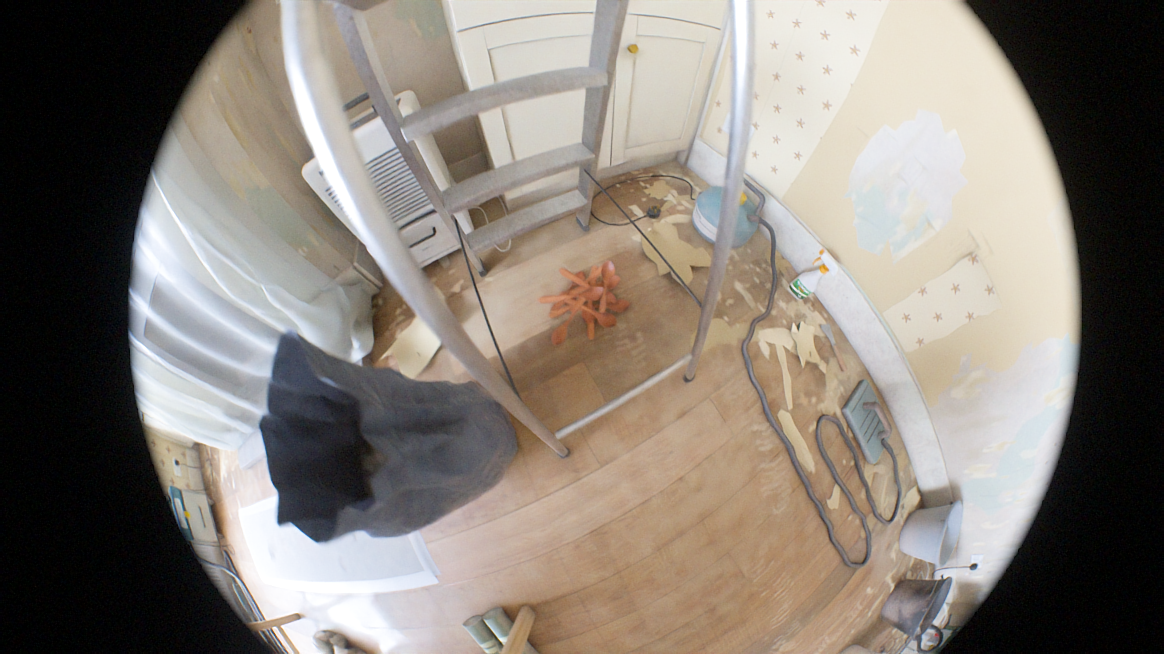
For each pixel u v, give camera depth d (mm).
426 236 684
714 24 513
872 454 522
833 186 590
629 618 378
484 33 352
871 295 611
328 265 558
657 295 797
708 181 1078
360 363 599
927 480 401
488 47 389
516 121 615
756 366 699
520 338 718
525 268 829
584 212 793
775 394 660
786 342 736
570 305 753
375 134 363
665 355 710
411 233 640
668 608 390
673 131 932
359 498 298
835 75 369
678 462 581
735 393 663
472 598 374
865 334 664
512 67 469
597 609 392
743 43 119
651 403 649
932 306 399
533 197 958
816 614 297
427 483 244
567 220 933
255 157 184
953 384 342
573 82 294
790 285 817
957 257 282
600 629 359
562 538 486
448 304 759
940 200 281
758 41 486
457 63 518
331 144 62
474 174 952
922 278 414
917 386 487
